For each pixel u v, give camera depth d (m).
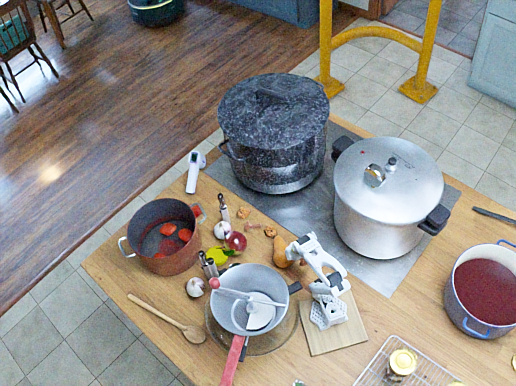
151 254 1.429
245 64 3.516
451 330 1.180
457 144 2.801
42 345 2.186
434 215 1.146
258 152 1.347
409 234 1.221
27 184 2.934
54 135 3.224
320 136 1.391
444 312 1.217
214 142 3.002
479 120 2.920
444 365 1.121
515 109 2.962
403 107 3.056
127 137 3.119
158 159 2.954
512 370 1.081
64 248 2.572
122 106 3.343
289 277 1.341
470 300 1.183
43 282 2.433
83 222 2.683
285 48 3.608
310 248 1.117
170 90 3.401
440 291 1.259
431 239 1.372
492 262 1.247
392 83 3.226
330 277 1.056
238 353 1.024
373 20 3.779
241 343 1.042
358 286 1.300
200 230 1.477
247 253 1.407
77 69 3.747
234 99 1.452
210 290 1.337
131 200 2.755
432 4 2.548
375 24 3.743
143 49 3.815
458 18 3.744
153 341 1.248
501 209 1.411
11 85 3.742
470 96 3.078
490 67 2.810
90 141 3.135
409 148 1.284
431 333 1.183
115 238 1.486
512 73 2.710
